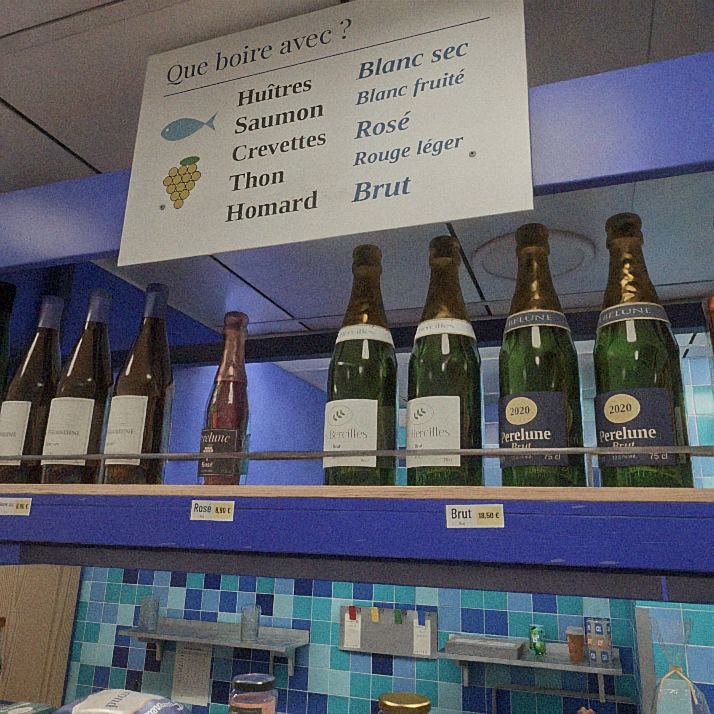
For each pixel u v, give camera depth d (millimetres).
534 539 575
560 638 2756
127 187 858
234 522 682
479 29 717
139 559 1180
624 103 645
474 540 592
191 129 830
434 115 706
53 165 1194
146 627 3326
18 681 3232
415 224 677
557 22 825
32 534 771
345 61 772
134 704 1066
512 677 2779
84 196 882
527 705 2730
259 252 1535
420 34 743
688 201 1244
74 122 1063
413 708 866
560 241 1408
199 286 1763
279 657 3157
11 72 951
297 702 3067
